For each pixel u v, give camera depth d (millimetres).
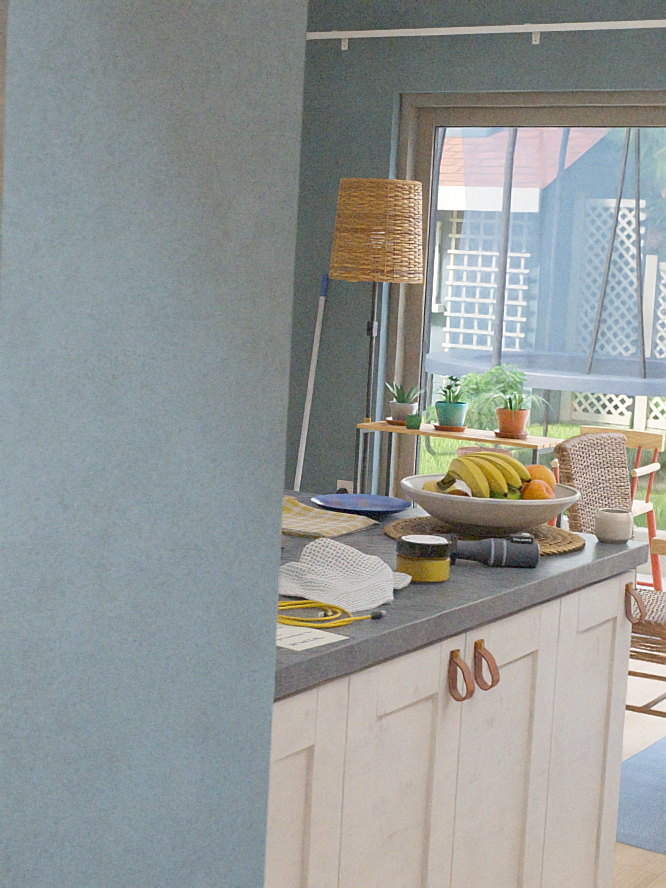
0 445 1040
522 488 2860
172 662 1224
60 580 1104
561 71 6144
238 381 1259
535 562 2609
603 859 2943
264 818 1359
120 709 1176
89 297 1099
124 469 1151
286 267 1299
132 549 1168
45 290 1061
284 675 1920
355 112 6651
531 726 2609
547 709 2648
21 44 1018
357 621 2172
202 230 1199
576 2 6091
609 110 6195
